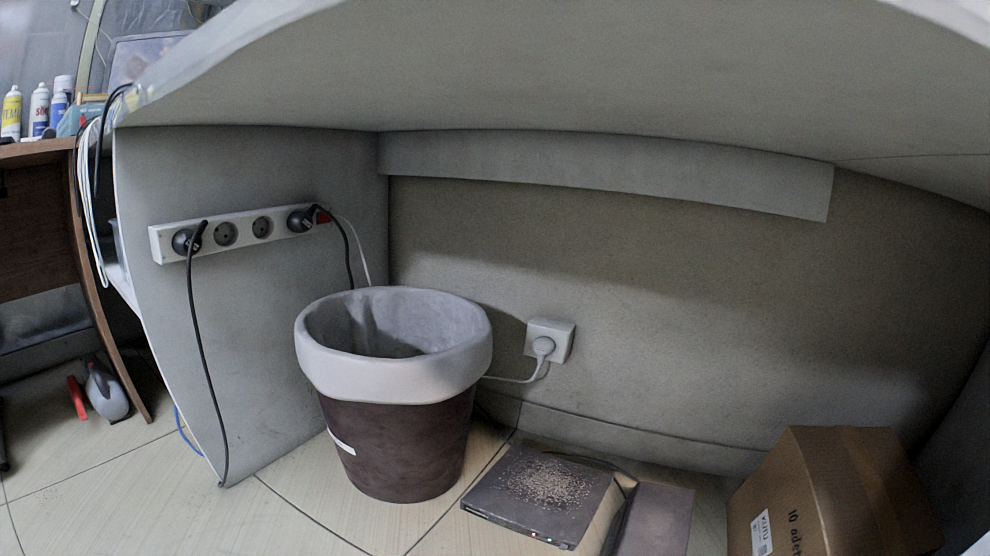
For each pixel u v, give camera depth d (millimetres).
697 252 533
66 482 333
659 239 560
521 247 683
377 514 514
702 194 467
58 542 182
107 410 549
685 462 601
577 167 549
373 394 419
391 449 475
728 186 445
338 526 472
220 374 500
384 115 439
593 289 636
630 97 240
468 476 630
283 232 533
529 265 684
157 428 608
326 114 413
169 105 243
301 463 618
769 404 506
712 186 457
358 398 424
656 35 113
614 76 187
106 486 384
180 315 434
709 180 457
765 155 406
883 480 215
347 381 416
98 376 560
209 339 480
